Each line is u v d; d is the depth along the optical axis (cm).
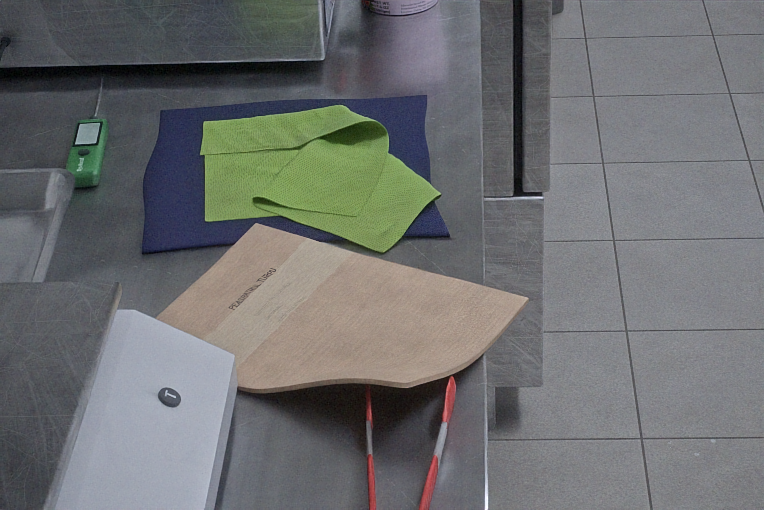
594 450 265.7
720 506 253.2
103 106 178.1
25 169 160.0
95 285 129.4
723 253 312.5
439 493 122.8
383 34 190.2
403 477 124.5
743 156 343.0
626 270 309.1
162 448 119.2
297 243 151.8
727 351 286.5
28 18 180.0
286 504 122.5
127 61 182.3
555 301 301.6
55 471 110.6
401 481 124.1
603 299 301.5
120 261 151.8
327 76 181.7
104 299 127.7
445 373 131.1
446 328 139.8
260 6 178.1
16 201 160.0
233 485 124.6
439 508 121.4
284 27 179.3
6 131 174.3
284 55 181.1
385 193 158.5
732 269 307.8
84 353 121.8
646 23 399.1
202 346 130.6
